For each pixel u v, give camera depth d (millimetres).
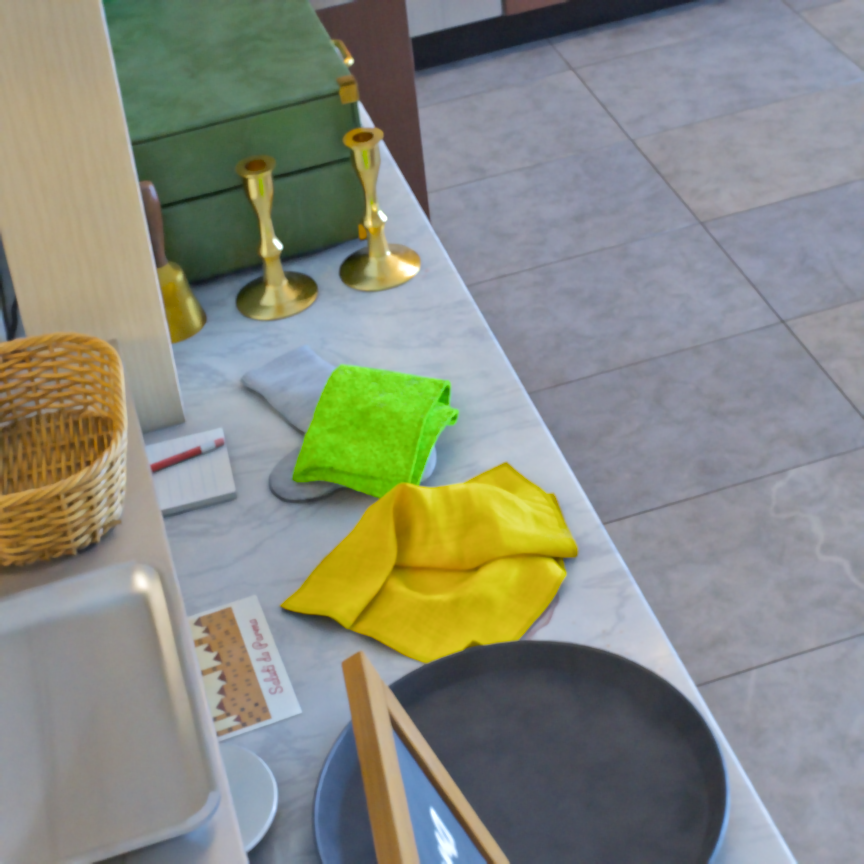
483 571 1481
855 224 3679
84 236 1621
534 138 4152
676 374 3342
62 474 1479
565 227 3816
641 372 3362
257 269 1953
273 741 1384
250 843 1278
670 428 3214
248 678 1442
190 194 1876
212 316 1888
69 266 1631
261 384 1749
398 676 1423
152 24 2055
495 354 1765
